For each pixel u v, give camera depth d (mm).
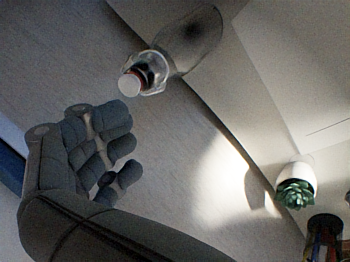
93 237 50
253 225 454
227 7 284
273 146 413
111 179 165
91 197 224
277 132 386
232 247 408
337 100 298
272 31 279
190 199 377
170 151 375
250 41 298
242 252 421
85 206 58
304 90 309
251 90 354
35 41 293
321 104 311
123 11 351
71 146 100
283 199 411
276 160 433
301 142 372
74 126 97
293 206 392
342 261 550
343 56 266
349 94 287
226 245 401
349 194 372
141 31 365
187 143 400
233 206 431
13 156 201
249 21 283
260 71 322
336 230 464
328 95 299
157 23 342
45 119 282
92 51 340
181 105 416
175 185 366
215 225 395
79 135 100
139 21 352
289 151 400
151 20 342
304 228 521
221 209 411
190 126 414
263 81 331
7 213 233
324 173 389
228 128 441
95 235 50
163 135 375
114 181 163
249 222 449
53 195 61
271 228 491
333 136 334
